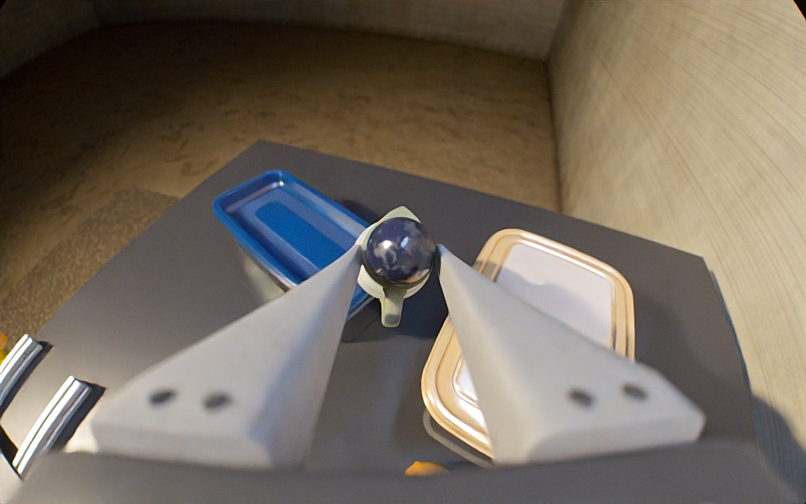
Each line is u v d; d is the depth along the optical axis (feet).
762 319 1.289
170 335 1.055
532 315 0.255
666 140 2.627
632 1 3.963
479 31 12.452
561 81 8.396
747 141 1.607
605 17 5.262
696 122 2.201
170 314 1.111
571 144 5.926
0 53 11.096
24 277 3.794
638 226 2.828
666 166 2.555
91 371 0.931
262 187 1.308
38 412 0.802
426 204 1.632
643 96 3.251
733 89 1.769
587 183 4.534
